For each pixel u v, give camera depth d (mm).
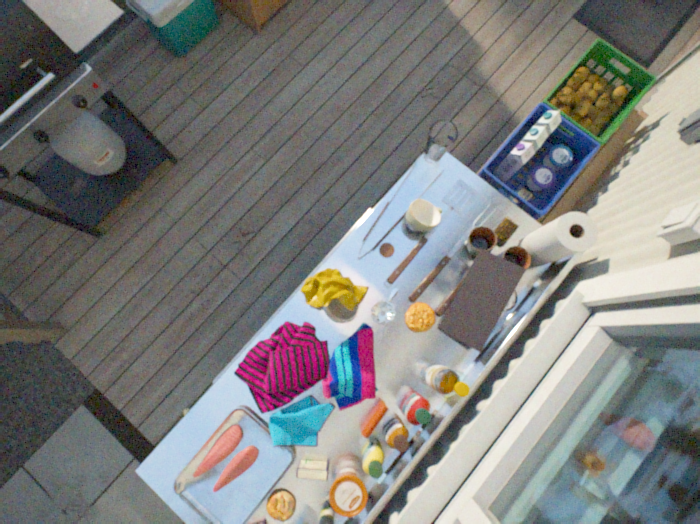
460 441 916
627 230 1144
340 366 1172
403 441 1006
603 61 1728
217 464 1152
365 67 2393
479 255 1176
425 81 2376
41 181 2133
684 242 835
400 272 1247
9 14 1230
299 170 2266
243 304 2120
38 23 1276
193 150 2288
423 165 1336
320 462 1144
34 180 2134
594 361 878
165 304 2119
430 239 1287
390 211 1305
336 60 2401
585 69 1767
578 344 912
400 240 1286
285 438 1151
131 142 2177
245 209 2221
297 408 1180
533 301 1172
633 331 810
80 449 1984
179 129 2313
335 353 1186
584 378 866
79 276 2147
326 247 2181
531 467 832
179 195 2236
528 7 2476
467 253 1278
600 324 895
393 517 1035
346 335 1228
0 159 1409
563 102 1706
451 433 1166
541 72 2389
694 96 1547
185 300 2124
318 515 1132
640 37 2432
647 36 2434
